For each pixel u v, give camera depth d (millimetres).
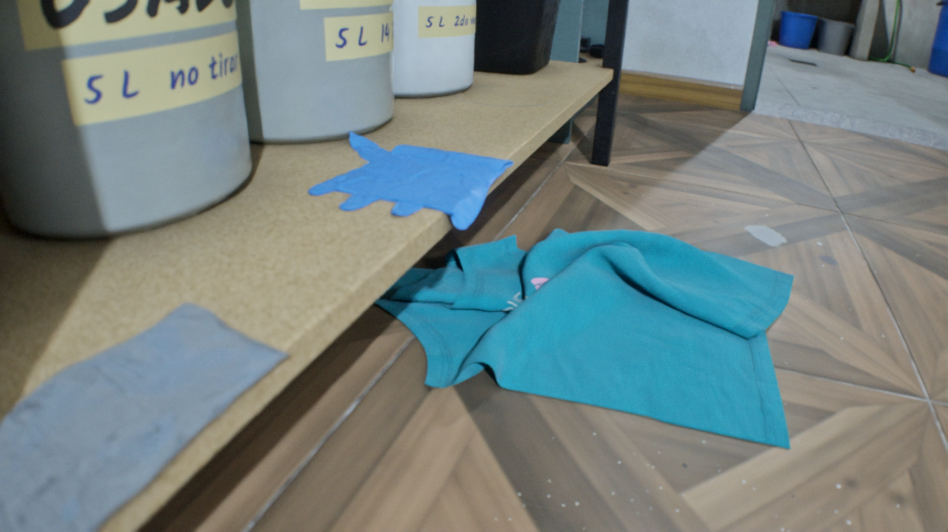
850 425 406
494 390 444
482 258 615
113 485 145
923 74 3247
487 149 454
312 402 421
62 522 130
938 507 325
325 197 351
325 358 470
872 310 563
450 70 618
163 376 190
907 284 619
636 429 407
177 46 271
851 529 318
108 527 141
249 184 368
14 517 128
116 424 165
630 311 549
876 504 334
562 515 338
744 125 1316
